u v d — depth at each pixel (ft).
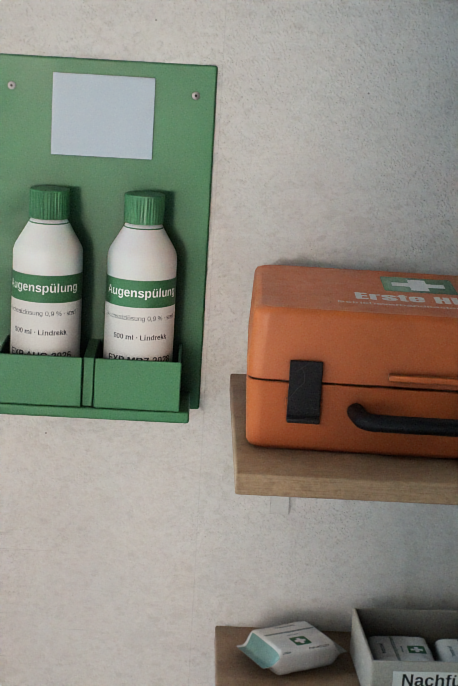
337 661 5.062
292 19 4.798
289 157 4.904
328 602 5.281
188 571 5.244
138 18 4.790
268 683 4.875
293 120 4.875
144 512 5.189
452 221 4.963
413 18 4.803
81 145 4.859
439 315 4.208
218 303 5.017
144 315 4.761
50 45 4.805
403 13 4.799
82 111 4.833
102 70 4.808
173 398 4.803
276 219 4.952
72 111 4.832
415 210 4.952
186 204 4.915
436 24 4.809
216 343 5.049
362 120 4.879
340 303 4.287
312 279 4.605
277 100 4.859
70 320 4.798
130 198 4.736
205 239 4.944
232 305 5.019
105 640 5.302
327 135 4.888
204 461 5.149
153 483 5.165
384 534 5.223
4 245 4.938
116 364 4.773
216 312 5.024
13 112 4.835
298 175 4.918
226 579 5.254
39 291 4.736
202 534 5.212
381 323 4.179
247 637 5.205
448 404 4.224
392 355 4.196
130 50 4.813
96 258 4.954
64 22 4.789
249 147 4.894
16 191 4.896
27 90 4.819
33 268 4.724
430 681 4.736
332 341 4.191
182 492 5.174
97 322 5.005
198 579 5.252
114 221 4.925
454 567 5.257
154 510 5.188
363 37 4.815
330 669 5.000
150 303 4.756
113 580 5.248
